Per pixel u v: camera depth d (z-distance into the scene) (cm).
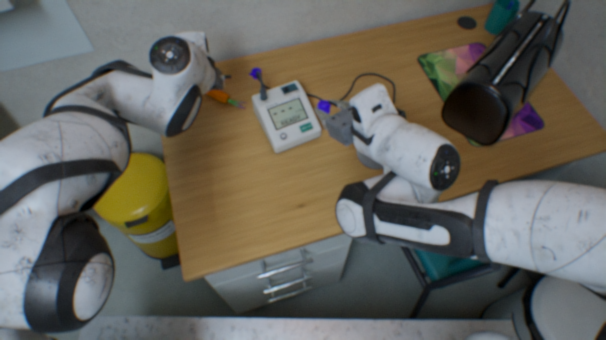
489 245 45.9
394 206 54.2
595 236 37.1
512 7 123.3
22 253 36.0
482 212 45.7
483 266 81.4
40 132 41.3
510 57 94.6
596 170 116.8
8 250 36.0
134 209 126.5
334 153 103.2
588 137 106.8
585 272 38.6
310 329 96.0
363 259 164.4
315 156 102.7
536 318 112.0
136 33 104.9
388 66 119.3
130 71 67.5
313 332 95.6
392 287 158.7
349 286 158.7
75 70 108.4
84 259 37.6
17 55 98.6
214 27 111.2
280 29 119.3
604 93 107.6
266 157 102.4
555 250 40.1
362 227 59.2
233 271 102.2
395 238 54.8
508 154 103.7
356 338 95.0
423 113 110.3
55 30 96.4
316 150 103.6
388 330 96.0
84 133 44.8
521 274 161.7
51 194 39.7
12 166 37.8
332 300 155.9
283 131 100.3
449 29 128.2
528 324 114.9
